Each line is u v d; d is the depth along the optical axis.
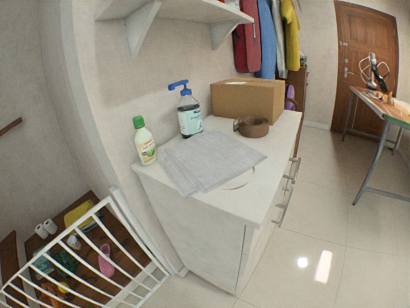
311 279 0.676
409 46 0.621
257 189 0.307
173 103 0.538
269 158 0.387
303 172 1.539
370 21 0.949
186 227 0.449
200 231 0.408
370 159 1.463
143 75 0.416
